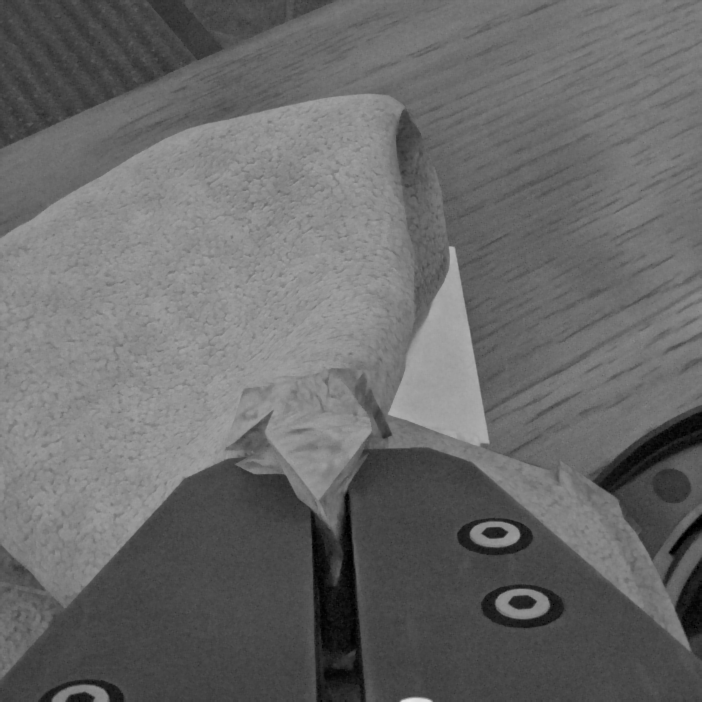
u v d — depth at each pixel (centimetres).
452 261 27.9
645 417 26.7
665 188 29.6
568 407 26.8
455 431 25.4
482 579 15.9
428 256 25.9
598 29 31.9
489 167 29.7
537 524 17.0
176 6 119.1
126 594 15.9
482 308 27.8
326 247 23.3
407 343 22.3
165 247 24.7
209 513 17.6
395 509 17.4
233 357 22.8
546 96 30.8
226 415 21.6
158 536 17.1
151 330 23.6
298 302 22.7
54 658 14.8
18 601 23.6
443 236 26.4
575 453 26.3
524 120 30.4
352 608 18.6
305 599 15.6
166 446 21.8
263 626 15.2
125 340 23.5
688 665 14.2
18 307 23.8
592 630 14.9
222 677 14.4
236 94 30.4
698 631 23.4
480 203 29.2
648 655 14.4
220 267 24.0
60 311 23.8
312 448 17.5
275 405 18.8
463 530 16.9
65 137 29.6
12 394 22.8
